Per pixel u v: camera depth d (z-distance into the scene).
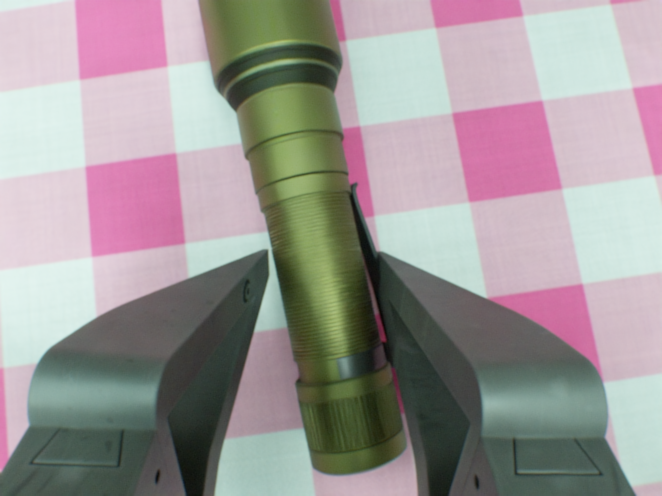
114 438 0.069
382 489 0.145
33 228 0.158
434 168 0.159
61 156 0.162
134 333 0.080
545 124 0.160
